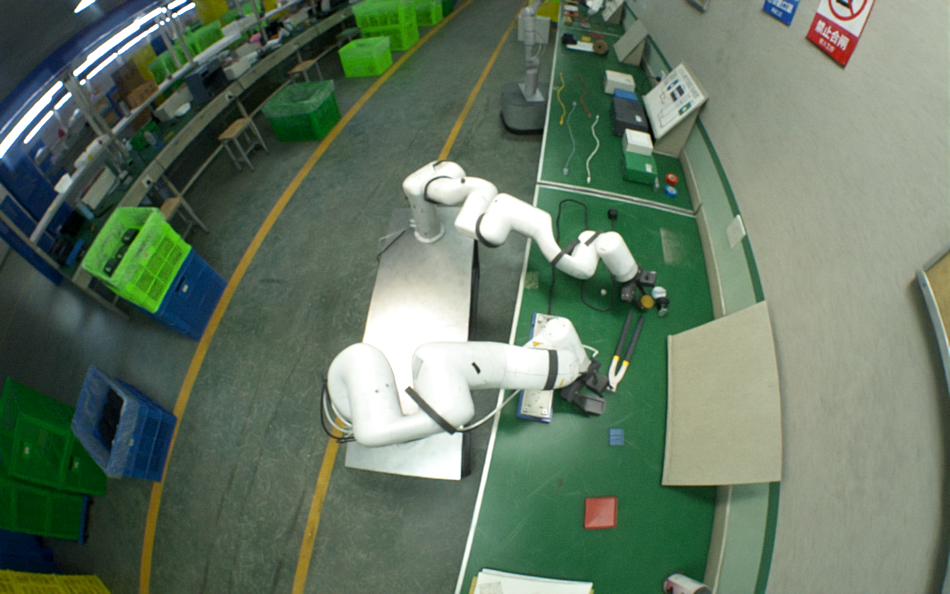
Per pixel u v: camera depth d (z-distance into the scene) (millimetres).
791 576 315
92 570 723
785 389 571
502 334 1777
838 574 209
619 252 812
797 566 316
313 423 1541
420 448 973
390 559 1206
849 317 405
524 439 822
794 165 596
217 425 1501
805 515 368
